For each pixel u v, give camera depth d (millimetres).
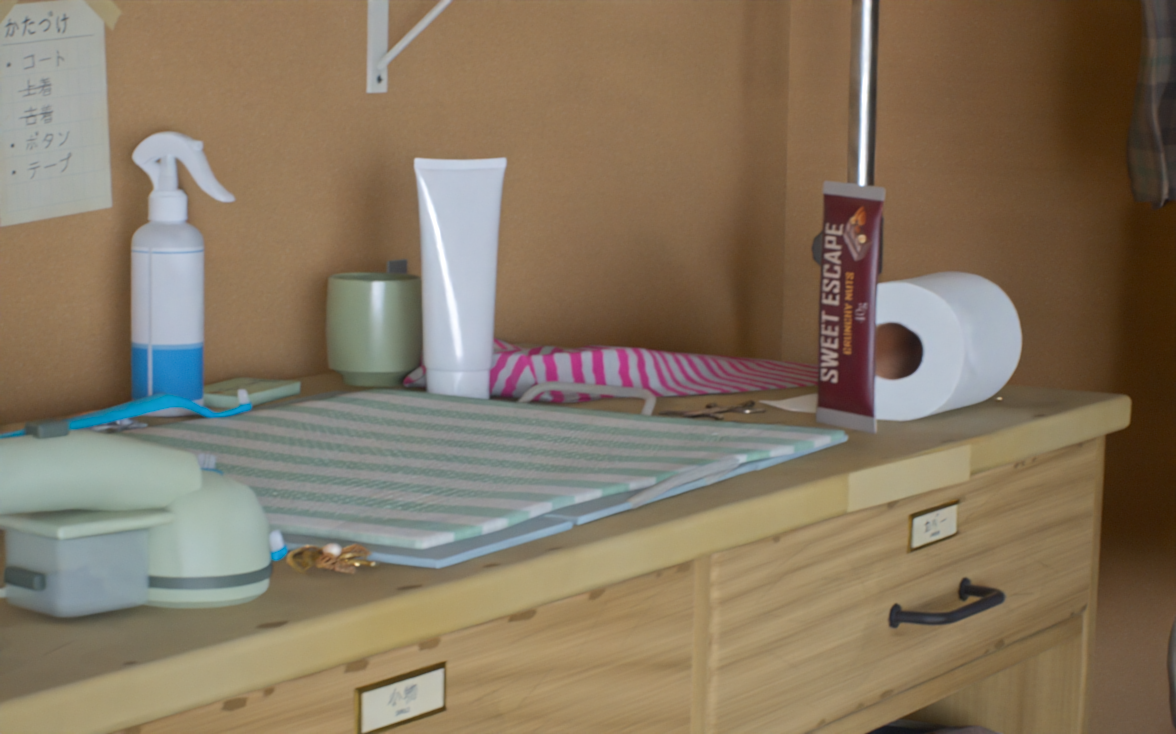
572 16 2361
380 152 2154
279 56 2039
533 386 1882
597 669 1457
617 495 1531
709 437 1725
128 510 1232
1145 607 2568
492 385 1934
